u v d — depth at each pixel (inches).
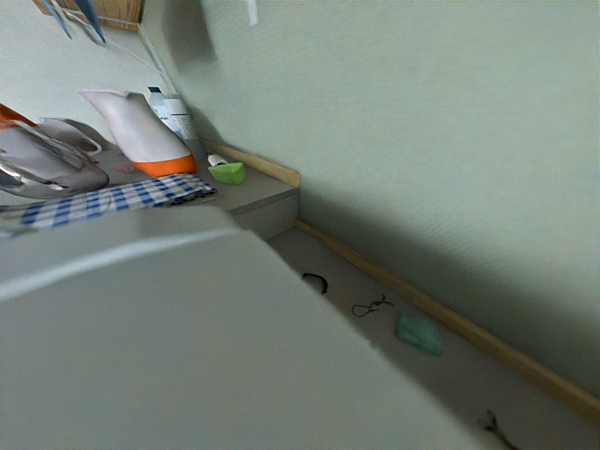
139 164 14.00
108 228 4.74
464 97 4.93
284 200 14.99
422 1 4.47
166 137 13.57
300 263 15.27
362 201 10.52
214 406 2.29
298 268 14.80
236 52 10.87
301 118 10.13
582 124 3.87
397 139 6.93
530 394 8.23
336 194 12.01
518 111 4.39
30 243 4.22
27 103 21.24
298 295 4.30
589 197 4.38
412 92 5.71
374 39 5.62
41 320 2.85
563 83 3.75
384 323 10.98
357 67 6.45
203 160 22.61
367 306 11.93
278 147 13.94
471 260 7.67
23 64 19.44
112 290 3.46
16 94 20.41
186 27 13.35
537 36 3.65
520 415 7.68
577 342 6.52
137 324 3.00
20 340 2.60
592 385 7.05
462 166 5.90
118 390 2.25
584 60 3.45
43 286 3.40
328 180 11.74
